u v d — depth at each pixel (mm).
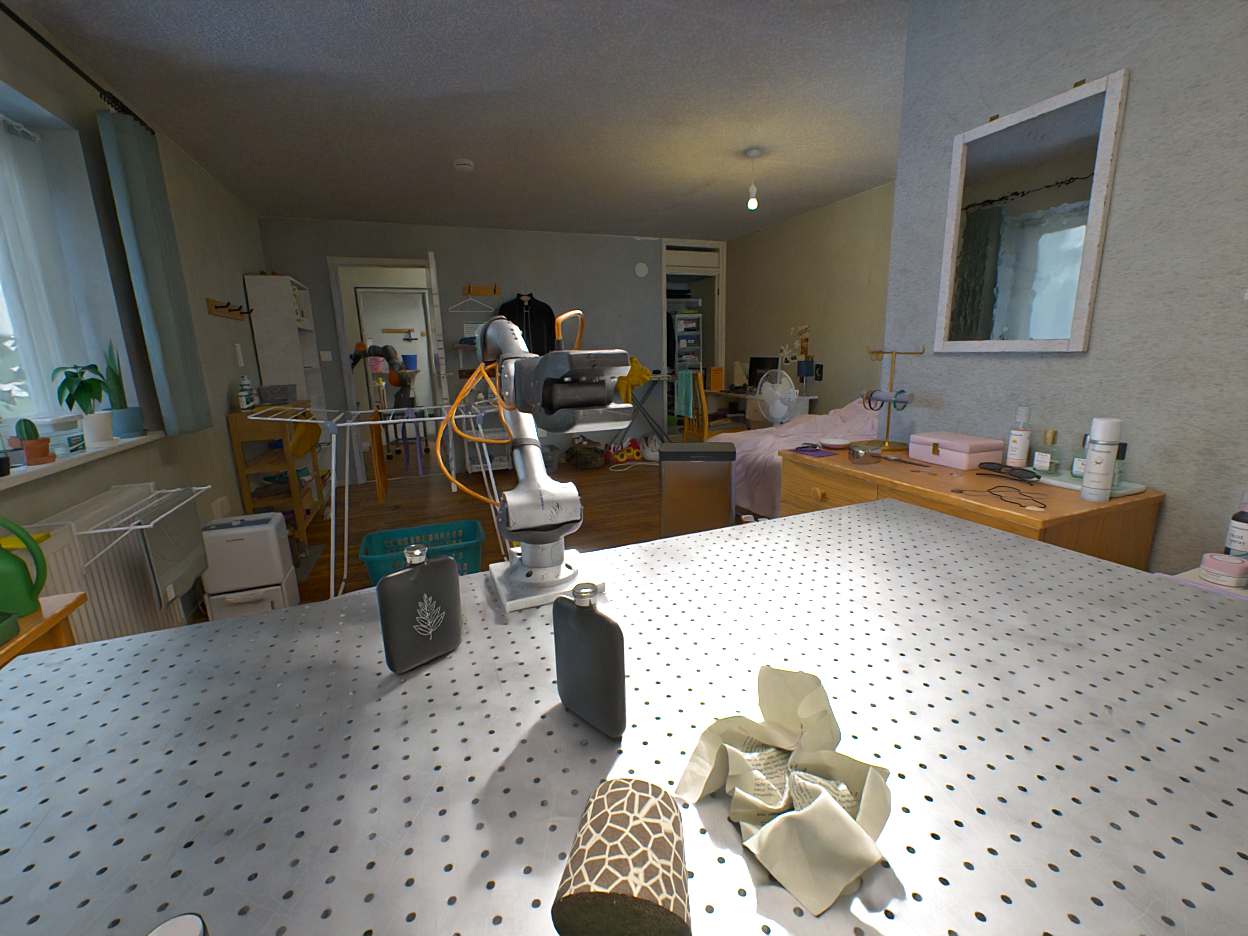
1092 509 1047
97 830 405
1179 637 627
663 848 281
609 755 469
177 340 2175
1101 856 364
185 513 1872
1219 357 1054
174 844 392
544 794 429
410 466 5755
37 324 1976
